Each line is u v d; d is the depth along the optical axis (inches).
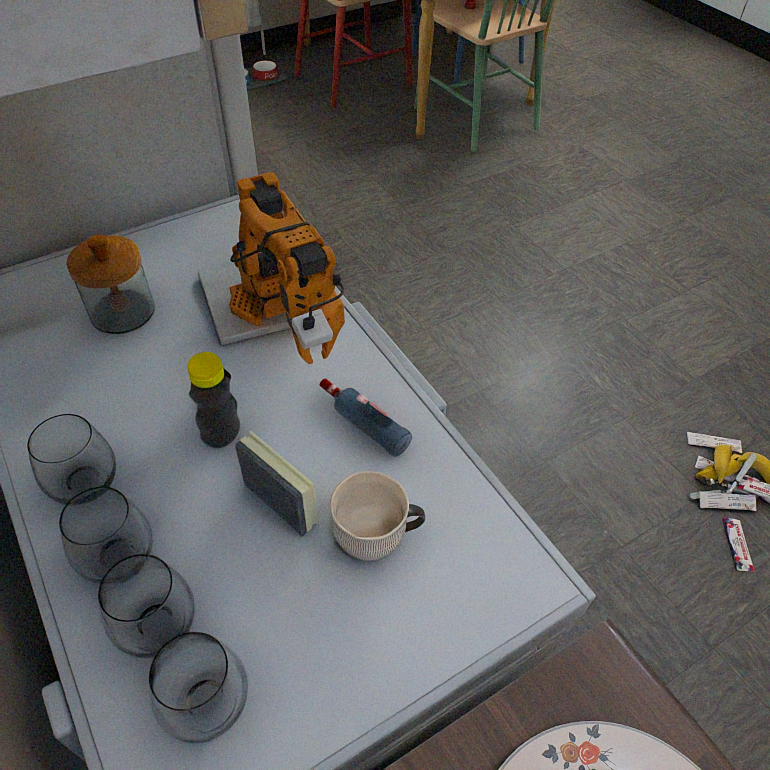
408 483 35.70
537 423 80.67
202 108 47.12
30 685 36.30
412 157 116.77
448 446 37.26
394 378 40.32
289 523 33.76
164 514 34.25
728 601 67.01
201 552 32.97
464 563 32.87
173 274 45.84
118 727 27.92
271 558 32.85
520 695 27.06
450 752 25.69
